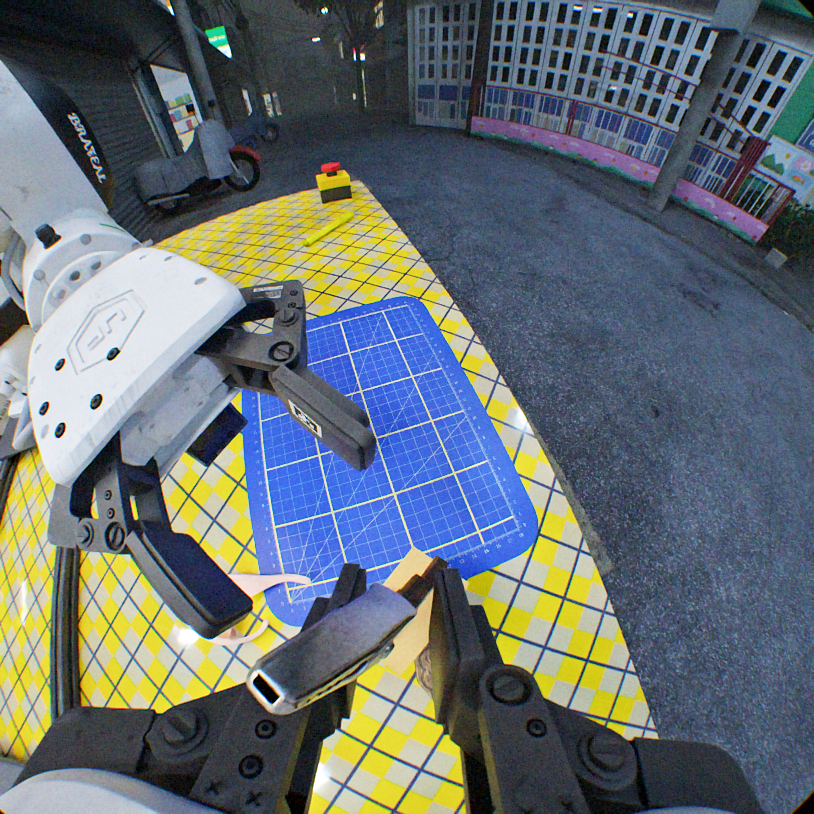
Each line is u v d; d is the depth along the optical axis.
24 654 0.110
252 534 0.202
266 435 0.245
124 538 0.061
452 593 0.068
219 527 0.204
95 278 0.090
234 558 0.191
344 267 0.382
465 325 0.311
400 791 0.098
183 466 0.232
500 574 0.183
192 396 0.098
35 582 0.152
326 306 0.337
